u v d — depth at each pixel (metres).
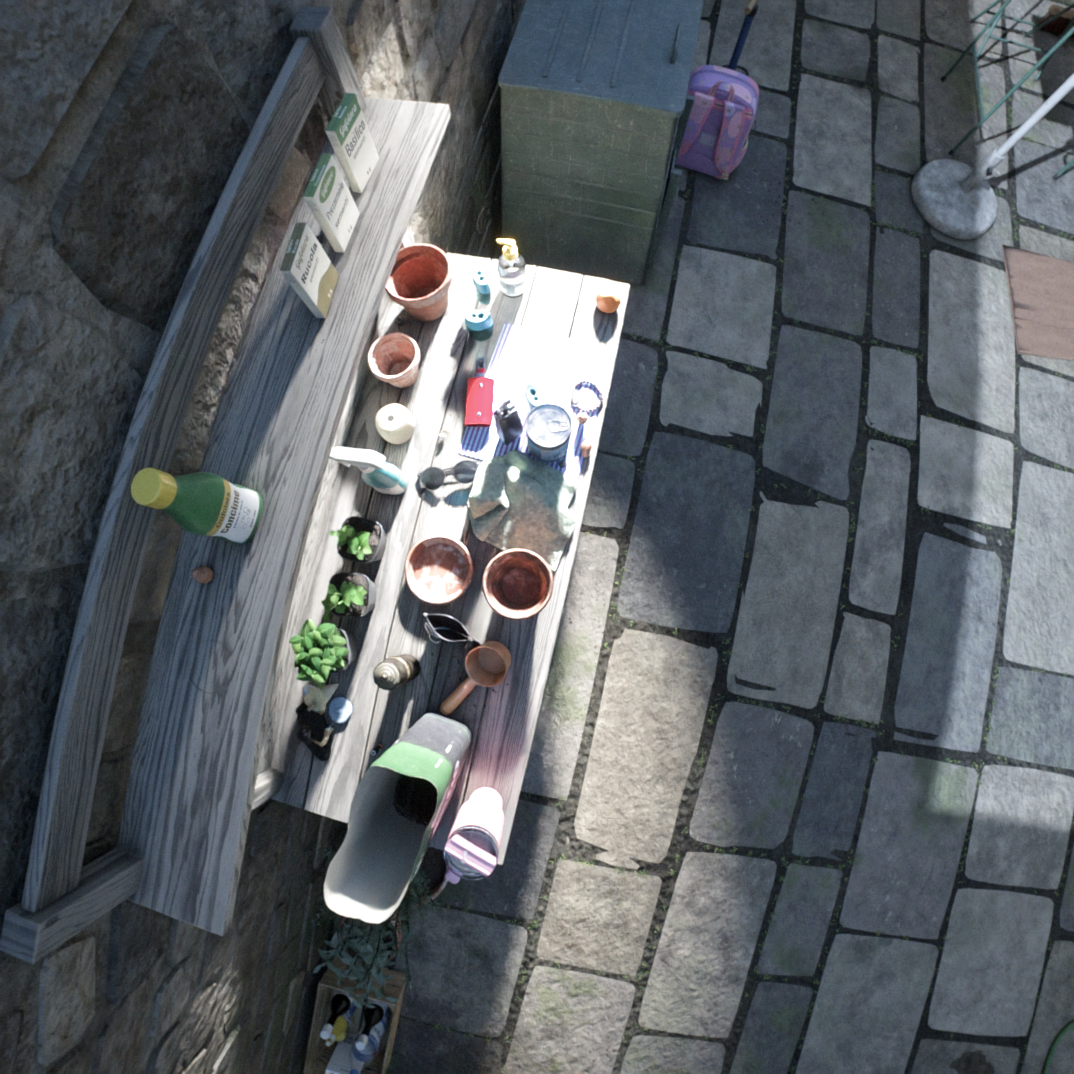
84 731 0.496
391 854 0.833
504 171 1.570
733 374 1.964
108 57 0.388
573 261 1.966
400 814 0.980
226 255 0.560
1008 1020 1.635
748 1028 1.668
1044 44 2.173
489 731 1.007
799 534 1.887
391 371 1.090
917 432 1.924
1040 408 1.927
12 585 0.435
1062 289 1.982
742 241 2.036
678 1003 1.688
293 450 0.653
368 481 0.968
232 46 0.508
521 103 1.307
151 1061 0.754
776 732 1.804
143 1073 0.738
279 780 0.993
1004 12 2.203
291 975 1.428
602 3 1.273
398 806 0.991
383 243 0.687
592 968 1.715
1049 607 1.827
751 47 2.174
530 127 1.383
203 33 0.473
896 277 2.008
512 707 1.012
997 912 1.690
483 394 1.058
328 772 1.002
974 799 1.749
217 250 0.543
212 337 0.580
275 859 1.180
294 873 1.333
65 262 0.413
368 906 0.670
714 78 1.669
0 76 0.310
